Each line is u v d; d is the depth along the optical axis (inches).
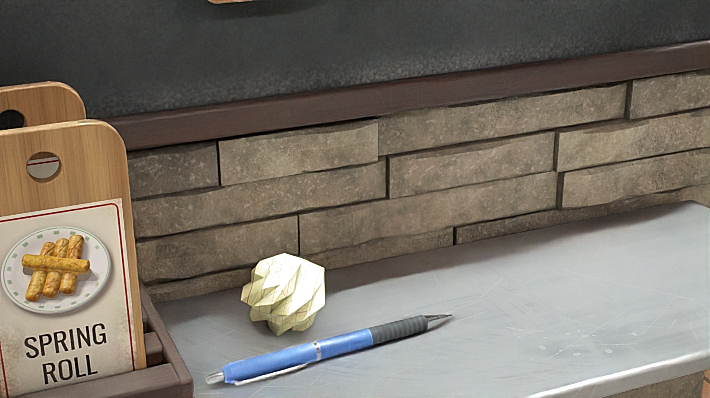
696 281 24.92
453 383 21.03
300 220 25.35
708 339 22.51
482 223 27.46
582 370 21.44
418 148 25.96
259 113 22.57
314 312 22.54
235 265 25.02
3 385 17.95
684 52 26.42
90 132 16.97
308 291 22.24
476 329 22.95
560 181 27.88
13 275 17.32
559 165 27.50
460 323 23.19
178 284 24.56
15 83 20.67
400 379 21.18
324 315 23.55
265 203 24.88
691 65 26.66
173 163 23.33
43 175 19.36
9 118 20.87
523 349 22.19
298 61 22.81
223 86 22.36
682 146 28.75
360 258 26.48
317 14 22.59
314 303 22.45
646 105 28.09
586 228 27.65
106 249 17.79
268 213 24.97
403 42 23.63
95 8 20.75
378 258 26.78
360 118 24.91
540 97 26.70
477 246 26.71
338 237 25.79
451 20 23.90
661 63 26.27
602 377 21.21
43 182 16.99
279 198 24.97
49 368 18.17
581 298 24.19
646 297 24.22
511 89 24.83
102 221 17.58
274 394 20.72
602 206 28.87
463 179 26.52
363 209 25.83
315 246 25.75
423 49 23.89
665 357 21.87
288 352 21.40
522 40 24.82
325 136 24.33
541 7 24.69
